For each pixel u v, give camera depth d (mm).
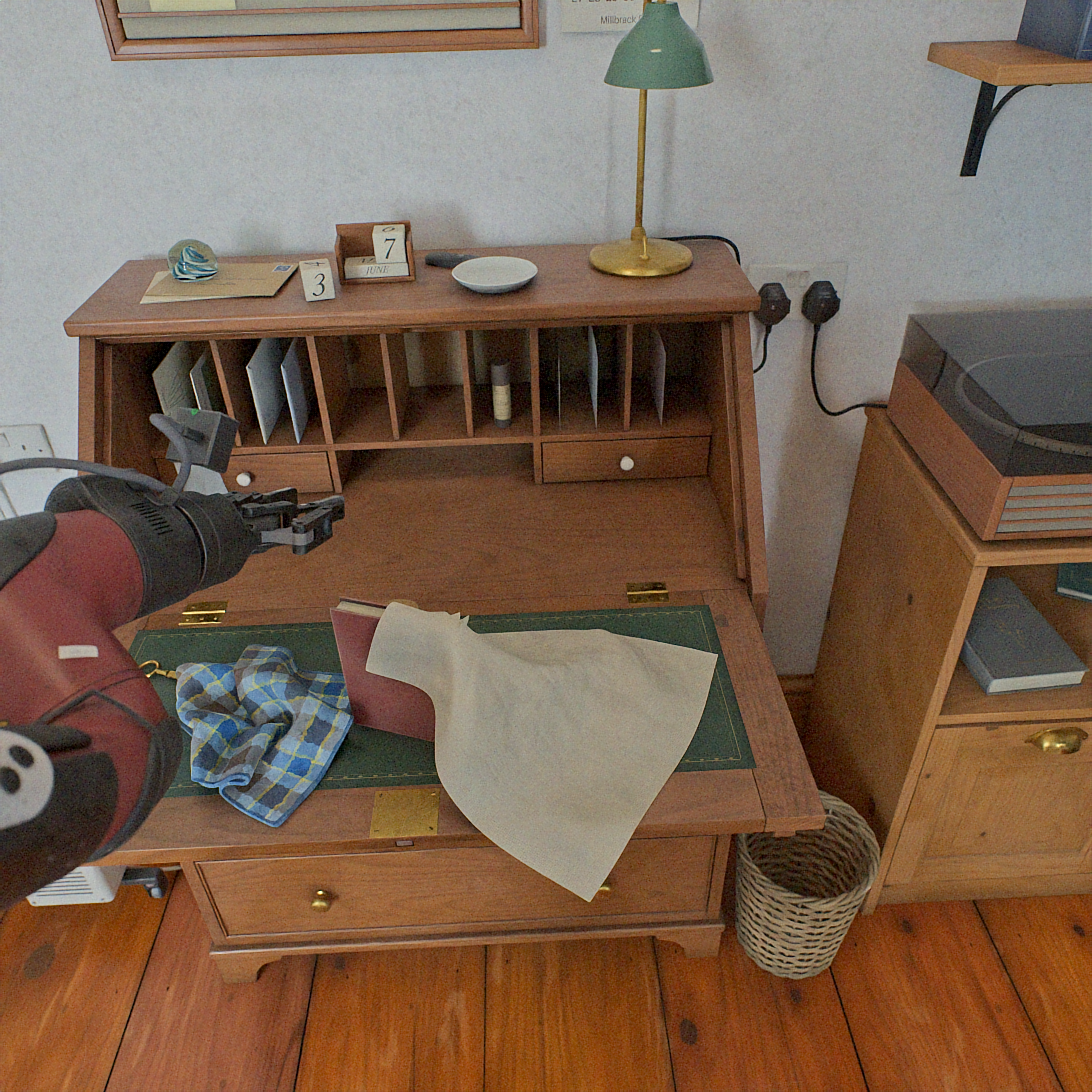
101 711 500
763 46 1139
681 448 1242
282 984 1469
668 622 1019
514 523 1188
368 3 1081
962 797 1382
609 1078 1342
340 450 1257
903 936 1514
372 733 892
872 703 1457
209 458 660
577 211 1248
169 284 1130
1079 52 999
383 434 1232
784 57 1148
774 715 902
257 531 694
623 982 1460
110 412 1076
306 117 1163
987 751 1325
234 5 1074
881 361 1402
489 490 1256
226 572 679
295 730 846
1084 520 1072
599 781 837
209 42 1095
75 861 422
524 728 830
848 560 1538
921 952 1490
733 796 822
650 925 1434
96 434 1057
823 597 1679
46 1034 1412
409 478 1286
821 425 1464
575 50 1133
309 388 1282
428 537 1166
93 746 448
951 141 1216
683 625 1014
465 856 1318
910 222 1278
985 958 1480
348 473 1301
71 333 1055
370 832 798
